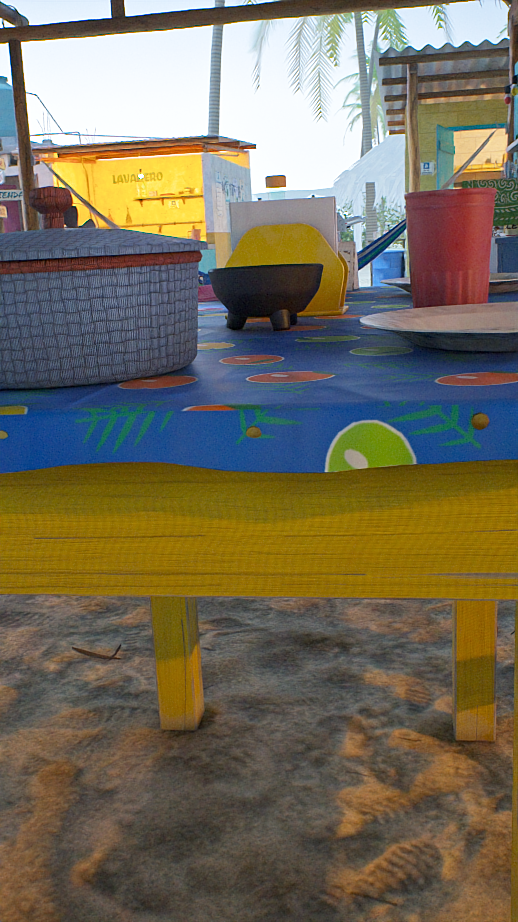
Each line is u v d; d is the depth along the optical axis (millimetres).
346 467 447
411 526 521
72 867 1251
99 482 544
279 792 1398
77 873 1238
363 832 1294
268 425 451
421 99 10907
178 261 560
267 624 2019
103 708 1685
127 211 15049
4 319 521
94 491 546
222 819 1338
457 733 1506
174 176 14798
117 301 533
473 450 435
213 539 542
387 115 12064
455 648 1472
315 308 973
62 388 541
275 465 451
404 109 11971
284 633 1970
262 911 1154
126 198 15000
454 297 780
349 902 1157
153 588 555
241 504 534
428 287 787
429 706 1631
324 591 539
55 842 1306
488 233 778
